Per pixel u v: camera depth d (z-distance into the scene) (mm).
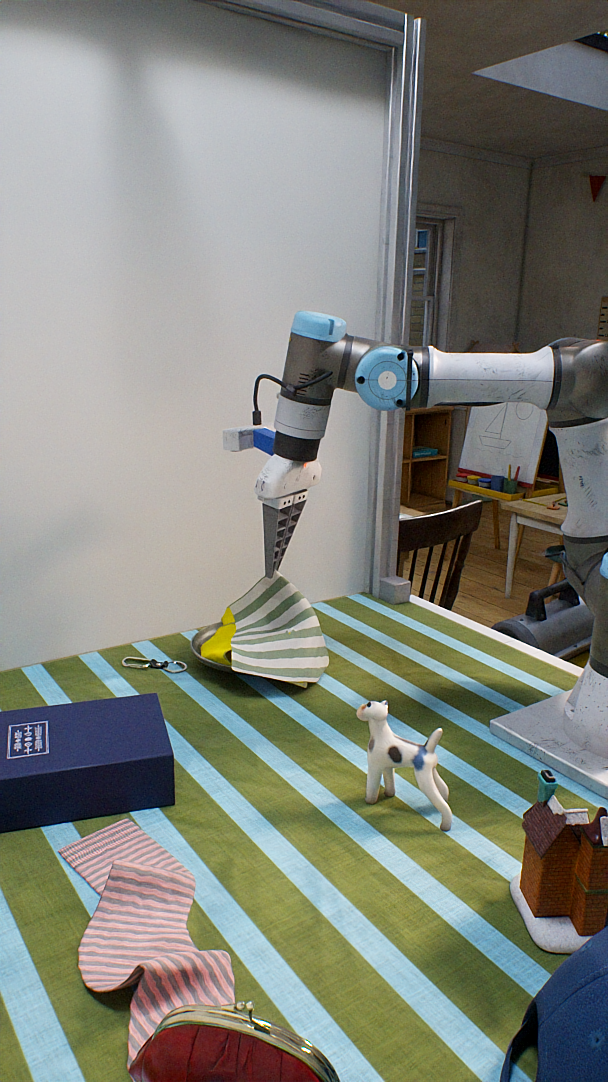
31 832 710
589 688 841
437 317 6147
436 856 690
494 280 6249
